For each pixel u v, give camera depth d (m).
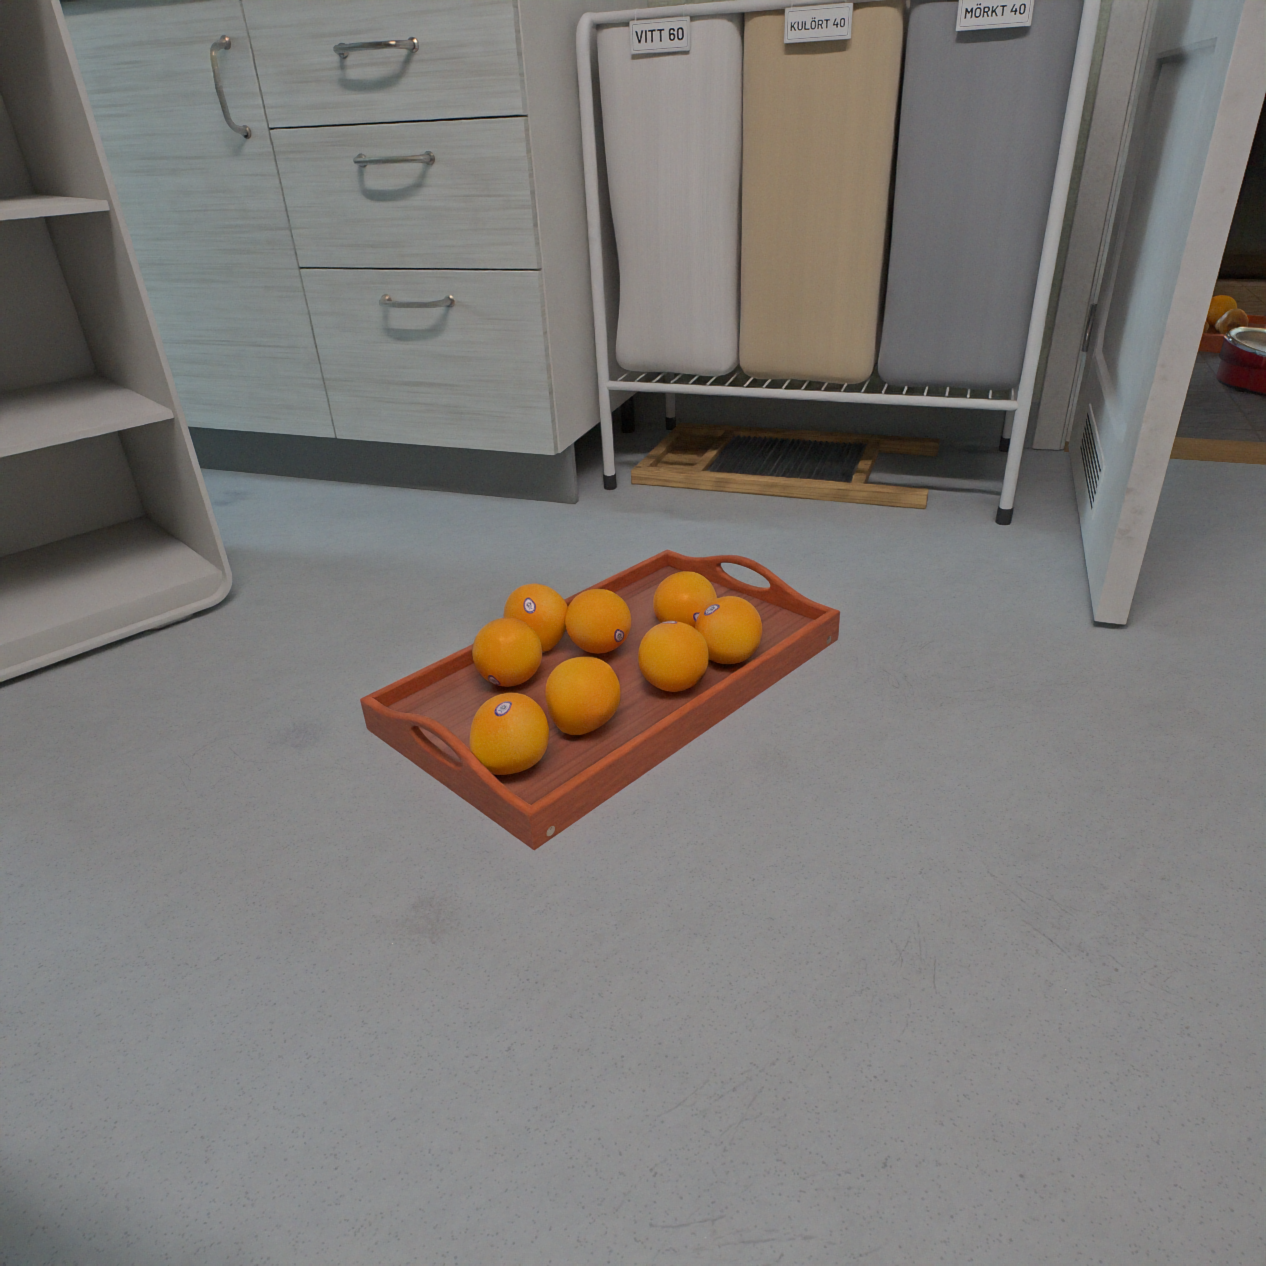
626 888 0.885
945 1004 0.756
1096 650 1.222
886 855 0.908
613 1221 0.620
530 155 1.413
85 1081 0.729
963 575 1.430
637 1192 0.636
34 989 0.811
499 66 1.352
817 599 1.382
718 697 1.097
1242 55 0.925
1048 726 1.081
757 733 1.094
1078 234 1.702
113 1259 0.613
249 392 1.812
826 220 1.480
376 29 1.386
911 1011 0.752
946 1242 0.599
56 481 1.536
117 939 0.857
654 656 1.087
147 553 1.501
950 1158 0.646
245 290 1.697
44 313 1.444
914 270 1.473
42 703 1.223
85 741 1.141
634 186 1.540
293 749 1.107
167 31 1.500
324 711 1.176
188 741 1.131
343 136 1.487
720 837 0.941
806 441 1.983
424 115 1.425
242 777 1.064
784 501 1.729
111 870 0.938
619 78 1.481
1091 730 1.070
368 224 1.548
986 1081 0.696
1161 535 1.525
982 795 0.979
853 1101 0.686
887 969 0.789
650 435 2.116
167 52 1.519
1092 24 1.220
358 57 1.416
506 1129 0.679
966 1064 0.709
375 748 1.101
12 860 0.958
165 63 1.529
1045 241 1.364
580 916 0.857
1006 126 1.338
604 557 1.546
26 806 1.035
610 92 1.499
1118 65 1.562
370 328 1.646
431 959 0.820
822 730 1.093
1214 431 1.968
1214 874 0.867
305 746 1.111
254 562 1.592
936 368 1.540
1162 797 0.964
